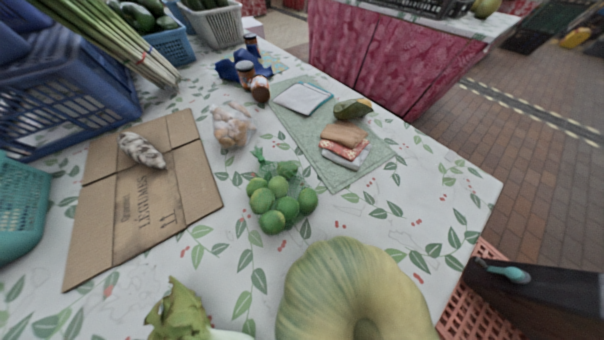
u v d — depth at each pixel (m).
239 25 0.679
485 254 0.440
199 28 0.657
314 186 0.320
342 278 0.148
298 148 0.375
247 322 0.205
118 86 0.427
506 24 1.056
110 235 0.256
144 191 0.302
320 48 2.037
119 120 0.409
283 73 0.578
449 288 0.225
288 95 0.473
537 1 1.800
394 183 0.324
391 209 0.293
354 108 0.383
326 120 0.427
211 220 0.280
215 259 0.246
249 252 0.252
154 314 0.187
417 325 0.130
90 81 0.327
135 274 0.232
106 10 0.327
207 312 0.210
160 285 0.225
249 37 0.587
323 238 0.265
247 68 0.445
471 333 0.348
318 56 2.150
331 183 0.321
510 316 0.336
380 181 0.327
